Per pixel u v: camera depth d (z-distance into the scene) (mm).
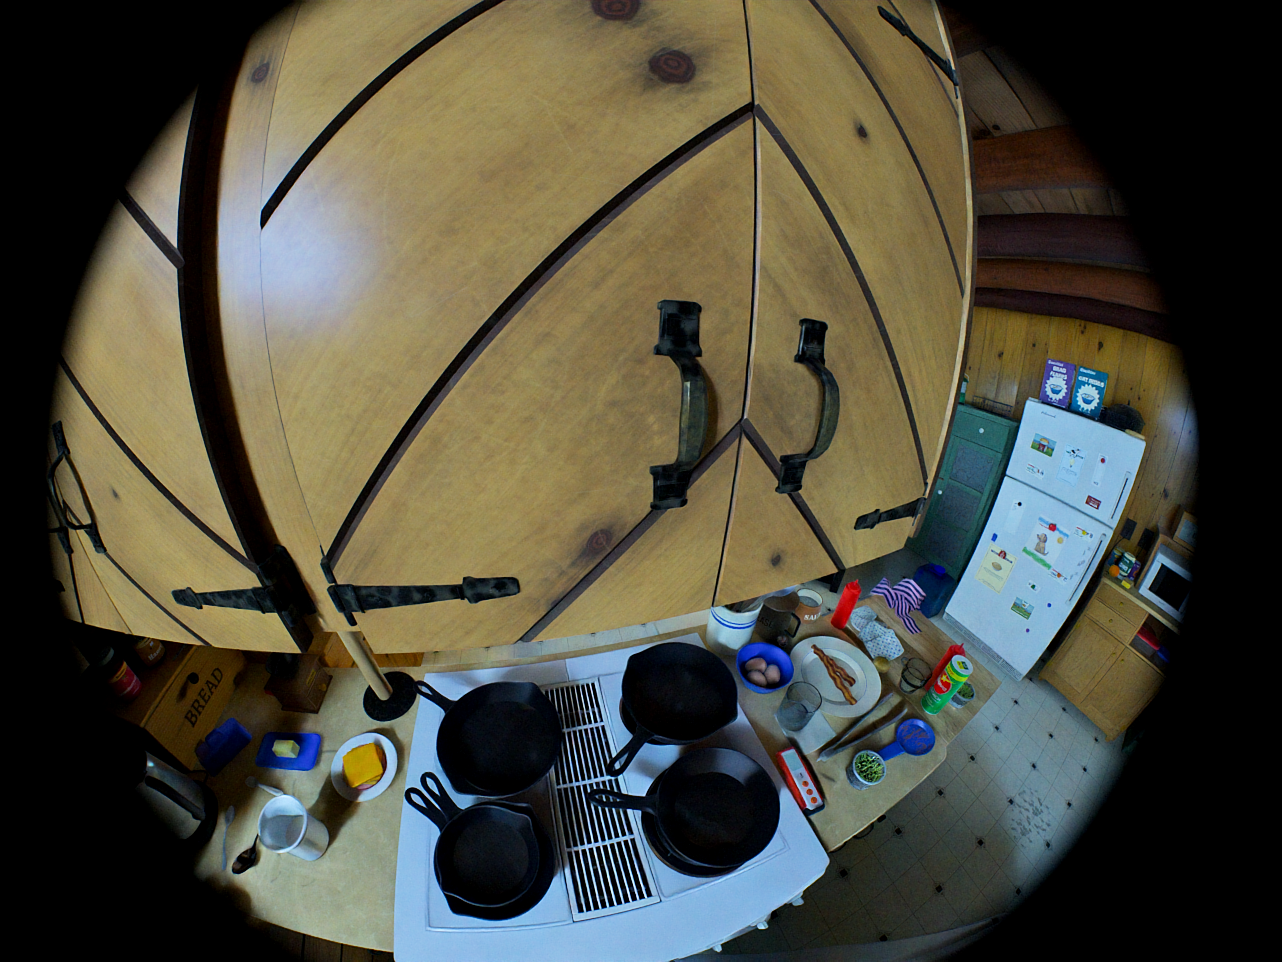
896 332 227
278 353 129
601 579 241
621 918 296
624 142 136
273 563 180
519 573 222
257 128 79
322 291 127
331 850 301
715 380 204
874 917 486
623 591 251
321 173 100
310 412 147
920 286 216
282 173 91
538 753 558
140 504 114
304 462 155
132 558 119
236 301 122
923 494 327
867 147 157
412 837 373
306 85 70
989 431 1640
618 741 610
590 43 104
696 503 236
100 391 74
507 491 198
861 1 90
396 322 146
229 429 147
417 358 156
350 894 242
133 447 101
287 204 100
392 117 99
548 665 795
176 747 259
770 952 484
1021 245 624
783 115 141
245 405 147
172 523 130
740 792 478
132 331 78
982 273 1103
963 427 1844
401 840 362
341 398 151
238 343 132
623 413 198
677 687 714
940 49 109
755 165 157
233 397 142
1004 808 619
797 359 209
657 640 898
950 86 131
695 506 237
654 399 199
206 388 125
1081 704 768
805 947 468
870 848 748
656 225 159
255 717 481
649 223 158
